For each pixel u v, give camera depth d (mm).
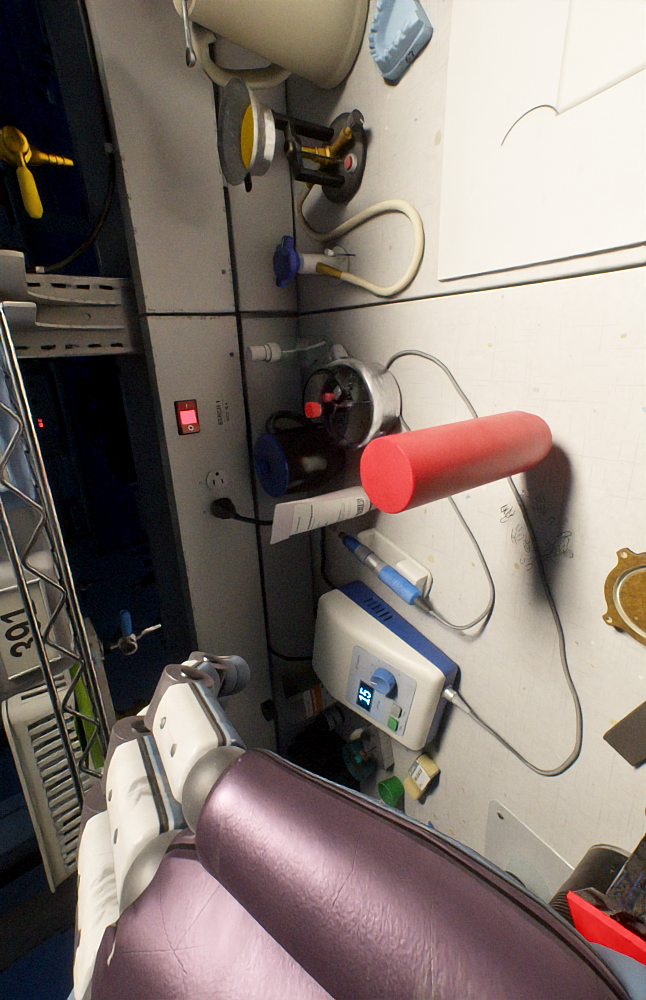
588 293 361
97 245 878
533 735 502
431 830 61
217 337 606
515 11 362
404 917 51
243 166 502
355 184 529
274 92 586
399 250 505
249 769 67
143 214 522
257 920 58
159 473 1053
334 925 53
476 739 577
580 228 352
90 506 3123
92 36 480
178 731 81
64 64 796
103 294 548
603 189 335
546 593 445
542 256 378
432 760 658
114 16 472
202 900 61
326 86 526
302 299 673
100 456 3104
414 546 593
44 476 297
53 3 776
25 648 332
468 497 503
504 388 438
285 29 456
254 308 639
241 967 55
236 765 68
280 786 65
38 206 409
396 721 604
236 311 637
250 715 805
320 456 626
